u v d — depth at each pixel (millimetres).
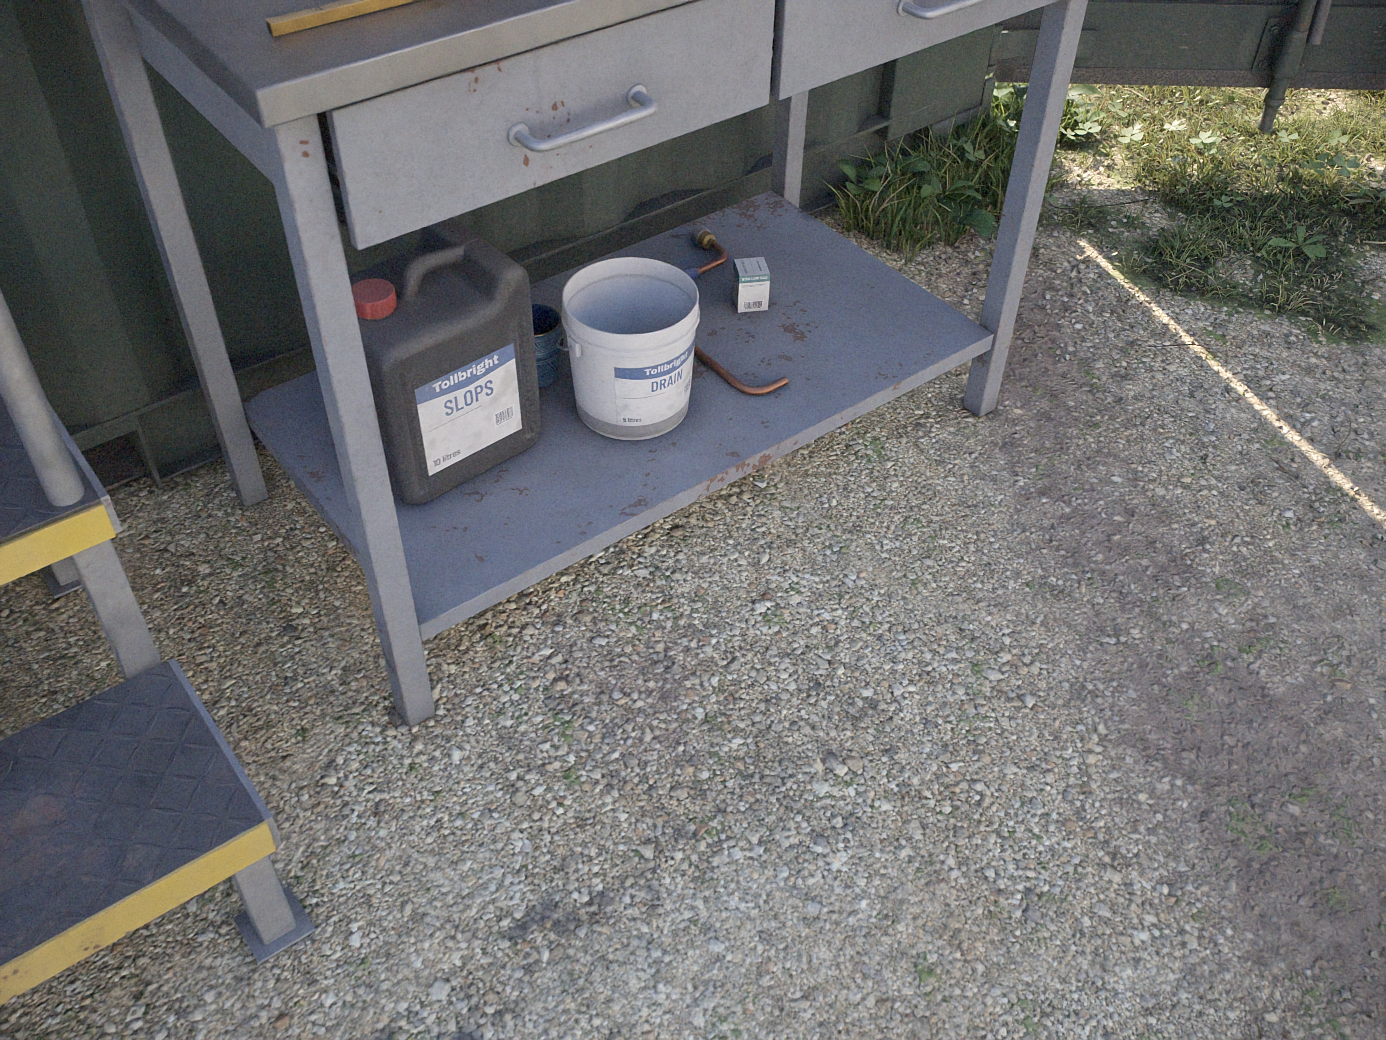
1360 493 2058
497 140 1246
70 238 1707
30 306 1742
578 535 1728
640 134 1351
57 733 1391
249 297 1936
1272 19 2644
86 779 1350
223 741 1386
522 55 1209
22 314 1748
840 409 1924
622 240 2375
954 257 2525
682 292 1854
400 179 1204
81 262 1734
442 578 1670
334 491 1784
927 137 2688
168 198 1645
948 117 2692
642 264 1861
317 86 1087
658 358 1764
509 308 1669
